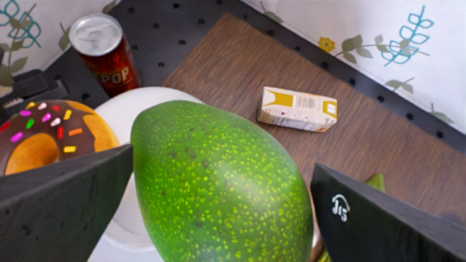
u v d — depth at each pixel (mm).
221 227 75
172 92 254
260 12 484
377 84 457
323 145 414
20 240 53
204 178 79
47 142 187
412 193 402
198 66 439
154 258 198
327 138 418
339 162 408
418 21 346
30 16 351
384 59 417
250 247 75
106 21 314
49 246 61
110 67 321
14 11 331
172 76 430
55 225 62
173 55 442
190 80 430
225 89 430
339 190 81
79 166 70
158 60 437
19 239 52
